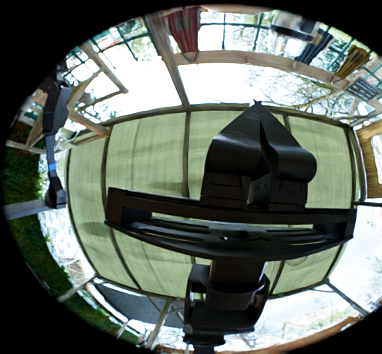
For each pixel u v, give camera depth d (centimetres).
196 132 102.5
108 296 76.5
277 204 5.3
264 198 6.0
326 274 104.0
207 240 5.3
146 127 100.8
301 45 9.0
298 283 105.5
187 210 5.3
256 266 5.4
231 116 102.5
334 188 102.5
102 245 99.4
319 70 34.1
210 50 31.2
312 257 103.8
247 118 6.5
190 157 102.7
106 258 99.6
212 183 5.4
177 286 102.3
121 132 100.5
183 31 14.1
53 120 8.0
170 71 45.1
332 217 5.3
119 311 65.8
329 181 102.5
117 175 99.6
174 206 5.3
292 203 5.4
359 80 25.5
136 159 99.6
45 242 43.4
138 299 86.2
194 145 102.5
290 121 104.2
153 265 100.4
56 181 15.4
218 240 5.5
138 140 100.1
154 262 100.3
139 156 99.7
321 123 104.4
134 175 99.3
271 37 9.5
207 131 102.2
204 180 5.4
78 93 20.1
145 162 99.9
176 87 62.0
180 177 102.5
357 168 103.4
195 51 29.4
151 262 100.2
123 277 101.2
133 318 69.3
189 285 5.9
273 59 35.2
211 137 102.0
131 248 99.9
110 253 100.2
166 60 35.0
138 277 101.9
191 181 102.8
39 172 54.3
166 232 5.6
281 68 41.6
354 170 101.1
